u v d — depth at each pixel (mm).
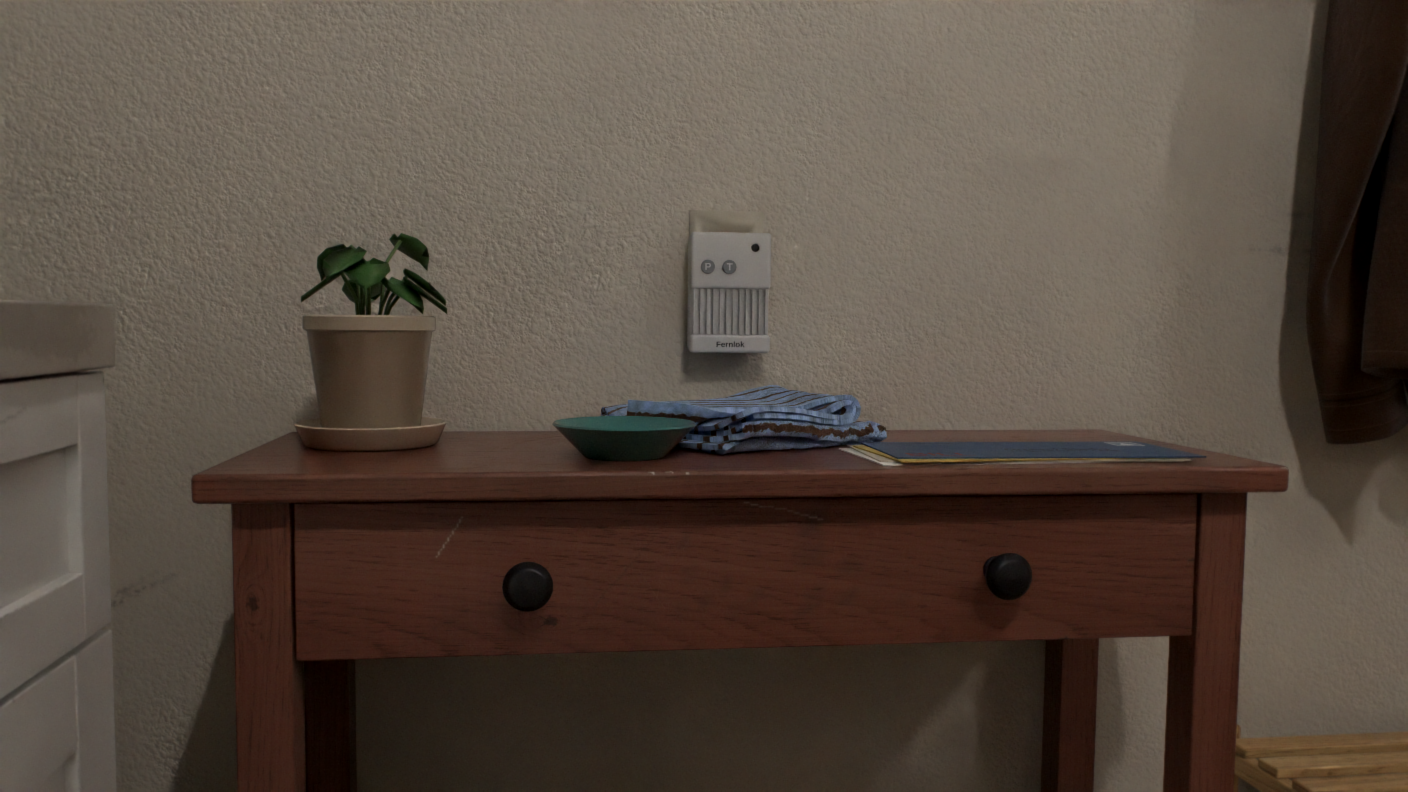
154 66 996
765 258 1045
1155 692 1168
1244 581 1172
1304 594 1182
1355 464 1178
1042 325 1122
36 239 994
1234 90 1129
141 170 1001
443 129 1032
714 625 815
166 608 1032
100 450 670
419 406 914
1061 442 948
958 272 1106
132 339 1011
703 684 1104
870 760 1133
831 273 1090
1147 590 857
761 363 1087
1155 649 1164
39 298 998
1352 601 1190
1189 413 1149
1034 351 1123
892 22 1079
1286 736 1192
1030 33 1098
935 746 1141
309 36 1011
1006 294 1114
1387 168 1034
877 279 1096
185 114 1002
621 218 1059
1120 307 1131
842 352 1097
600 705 1092
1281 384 1160
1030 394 1126
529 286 1053
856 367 1100
